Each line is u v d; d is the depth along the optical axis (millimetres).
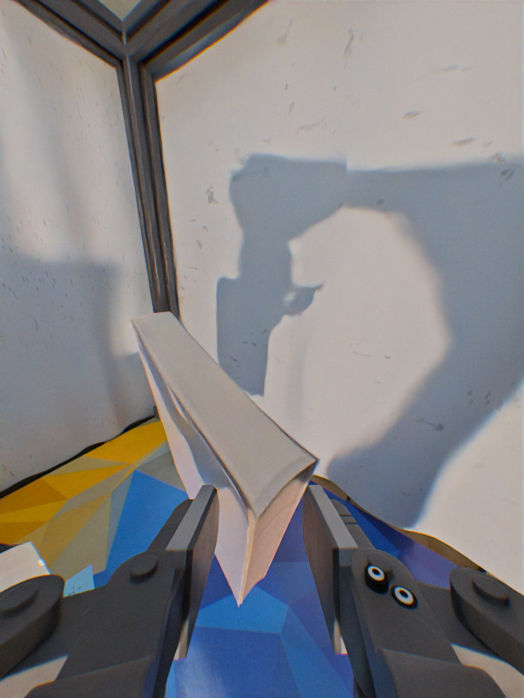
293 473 67
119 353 501
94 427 488
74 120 353
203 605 273
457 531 335
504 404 256
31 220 339
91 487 405
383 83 230
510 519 288
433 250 249
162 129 416
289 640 251
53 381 408
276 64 281
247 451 71
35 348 376
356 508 395
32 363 377
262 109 304
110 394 493
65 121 345
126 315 487
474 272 231
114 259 443
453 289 245
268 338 425
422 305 268
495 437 272
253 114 312
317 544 66
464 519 324
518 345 231
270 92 293
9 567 145
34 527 341
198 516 64
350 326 324
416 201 245
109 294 455
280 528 101
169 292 502
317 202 306
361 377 341
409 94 222
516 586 301
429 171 232
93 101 362
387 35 219
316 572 66
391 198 255
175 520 68
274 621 264
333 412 386
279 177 323
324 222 305
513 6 179
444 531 347
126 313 486
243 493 62
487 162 208
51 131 332
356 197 271
